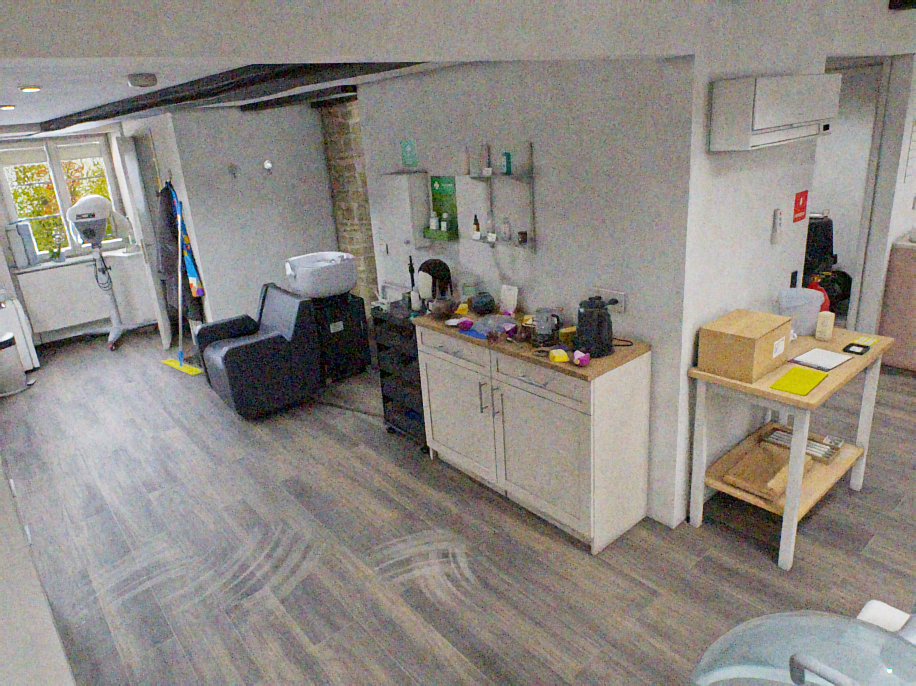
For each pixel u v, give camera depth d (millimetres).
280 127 5466
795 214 3037
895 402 3796
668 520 2857
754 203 2739
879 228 4052
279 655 2342
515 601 2502
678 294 2521
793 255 3119
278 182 5552
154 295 5785
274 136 5448
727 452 3069
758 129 2291
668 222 2474
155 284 5856
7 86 2414
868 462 3217
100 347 6216
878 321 4247
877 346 2699
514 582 2604
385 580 2681
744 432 3155
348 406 4400
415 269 3960
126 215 6677
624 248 2670
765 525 2815
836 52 2980
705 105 2332
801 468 2398
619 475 2724
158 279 6093
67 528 3254
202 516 3255
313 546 2942
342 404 4441
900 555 2566
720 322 2598
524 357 2693
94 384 5239
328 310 4688
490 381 2956
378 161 3981
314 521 3131
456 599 2540
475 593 2563
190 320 5953
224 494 3440
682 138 2340
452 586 2612
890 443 3369
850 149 5667
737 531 2792
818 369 2524
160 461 3862
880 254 4085
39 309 6149
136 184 5774
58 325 6282
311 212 5815
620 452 2692
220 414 4452
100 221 5932
